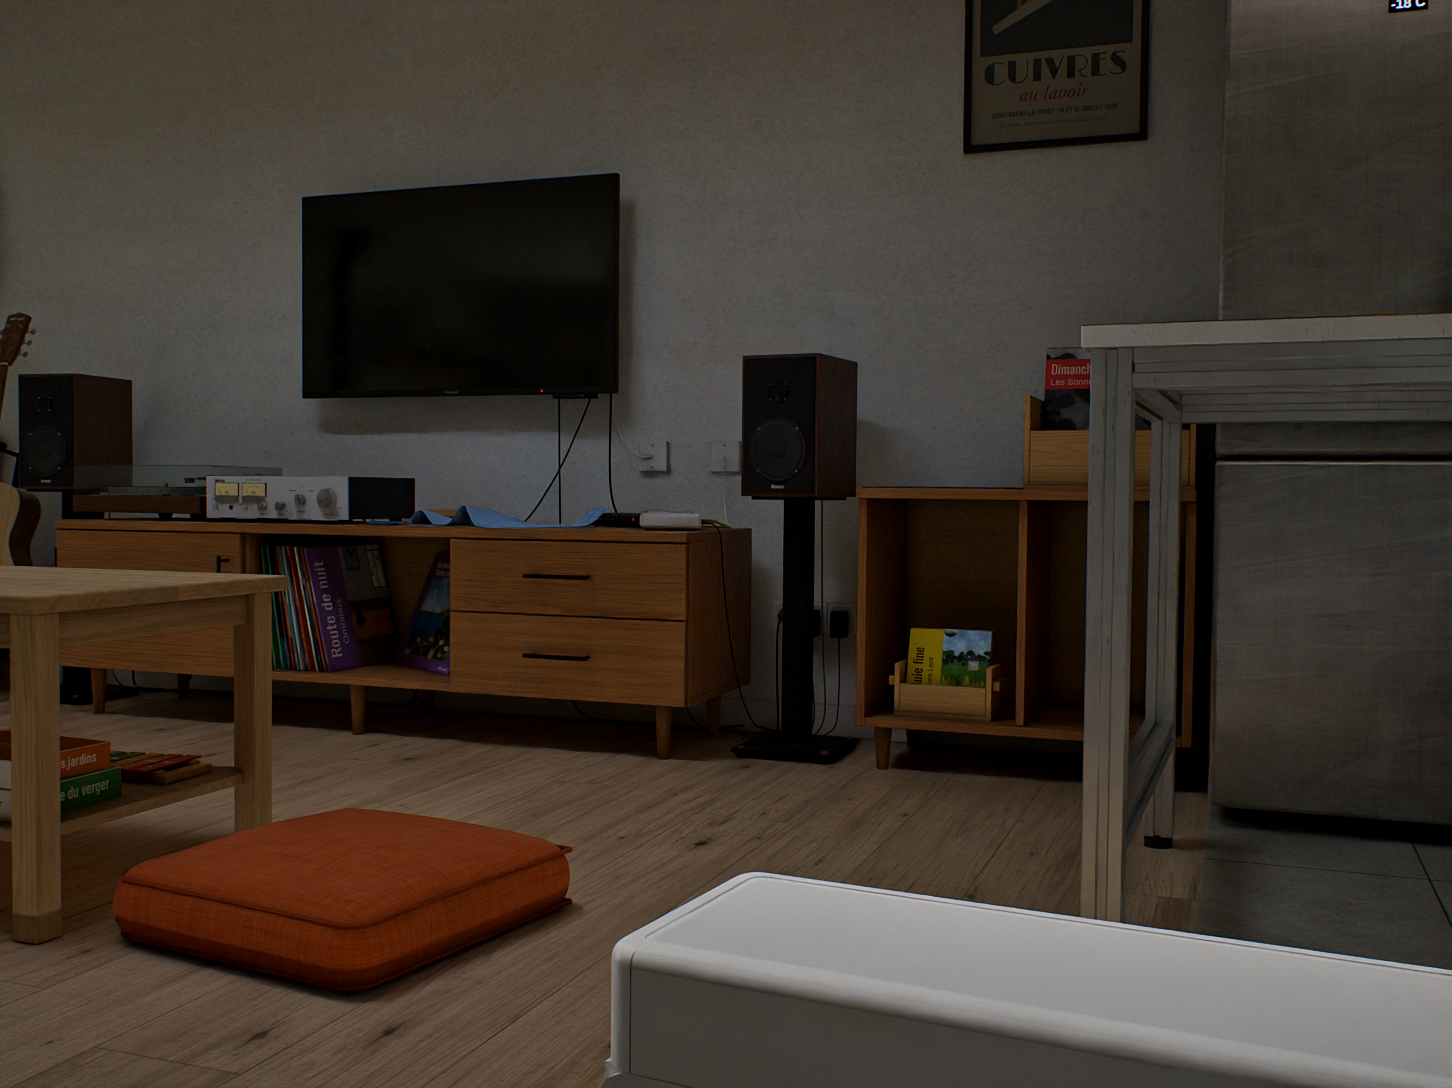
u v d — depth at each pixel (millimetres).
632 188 3686
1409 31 2434
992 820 2636
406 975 1764
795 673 3279
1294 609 2528
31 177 4392
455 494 3900
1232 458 2631
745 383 3207
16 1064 1481
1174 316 3228
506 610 3268
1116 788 1669
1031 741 3360
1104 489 1670
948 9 3385
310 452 4063
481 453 3868
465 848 1941
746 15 3563
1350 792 2505
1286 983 559
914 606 3433
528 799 2778
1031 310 3340
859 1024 545
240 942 1748
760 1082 565
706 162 3612
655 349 3678
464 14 3843
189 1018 1614
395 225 3826
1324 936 1957
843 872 2264
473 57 3837
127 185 4262
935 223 3412
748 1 3560
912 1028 536
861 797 2826
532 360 3694
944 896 2134
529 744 3381
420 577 3841
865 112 3464
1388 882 2236
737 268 3592
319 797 2778
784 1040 560
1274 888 2195
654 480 3691
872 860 2340
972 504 3376
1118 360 1653
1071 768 3148
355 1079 1452
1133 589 3253
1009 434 3367
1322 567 2509
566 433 3776
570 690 3217
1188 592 2842
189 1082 1440
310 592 3531
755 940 606
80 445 3918
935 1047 532
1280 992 548
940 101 3399
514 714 3833
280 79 4058
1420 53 2429
